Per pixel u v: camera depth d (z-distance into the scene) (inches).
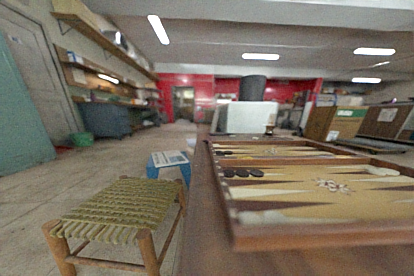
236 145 23.13
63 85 72.59
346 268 5.02
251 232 5.36
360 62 198.81
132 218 13.91
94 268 17.02
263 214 7.06
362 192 9.63
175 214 26.20
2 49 39.11
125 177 22.64
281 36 134.65
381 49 158.12
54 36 69.65
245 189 9.81
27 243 20.10
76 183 36.92
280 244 5.57
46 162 51.07
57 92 70.01
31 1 60.17
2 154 39.21
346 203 8.42
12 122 41.29
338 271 4.92
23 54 56.56
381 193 9.54
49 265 17.29
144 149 71.22
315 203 8.38
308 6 80.09
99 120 87.12
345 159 14.66
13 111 41.51
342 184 10.70
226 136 32.94
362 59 187.94
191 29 125.26
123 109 93.54
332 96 304.18
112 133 90.86
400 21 91.83
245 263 5.15
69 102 75.92
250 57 180.34
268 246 5.58
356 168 13.92
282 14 86.83
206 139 28.91
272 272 4.87
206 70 219.33
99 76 99.47
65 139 74.17
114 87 116.80
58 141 70.52
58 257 13.95
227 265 5.07
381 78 239.78
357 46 152.35
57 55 70.64
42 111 63.37
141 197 17.34
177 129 156.27
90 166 48.40
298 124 166.25
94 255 18.55
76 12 68.86
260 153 18.69
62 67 72.82
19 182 37.04
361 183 10.90
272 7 81.21
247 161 14.05
